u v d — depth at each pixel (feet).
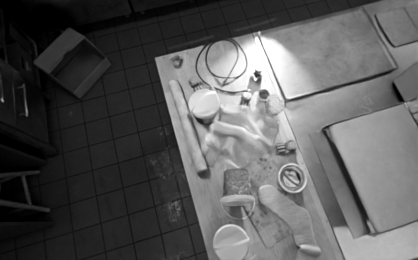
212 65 4.454
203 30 8.210
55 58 6.844
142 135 7.161
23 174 6.295
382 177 3.455
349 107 4.236
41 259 6.221
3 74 5.562
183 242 6.352
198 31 8.199
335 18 4.759
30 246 6.305
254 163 3.941
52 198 6.645
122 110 7.380
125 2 7.396
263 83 4.357
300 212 3.705
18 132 5.571
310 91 4.313
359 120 3.695
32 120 6.150
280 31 4.666
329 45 4.584
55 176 6.812
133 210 6.569
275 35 4.640
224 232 3.268
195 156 3.816
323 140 3.730
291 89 4.321
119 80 7.663
